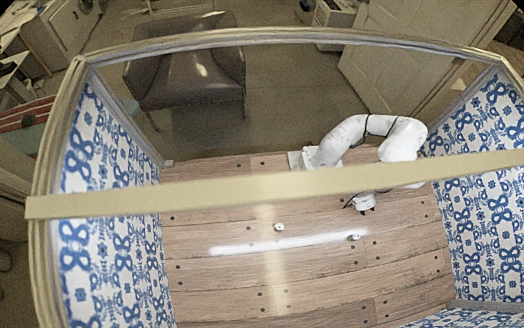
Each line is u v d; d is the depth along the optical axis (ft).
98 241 1.503
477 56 1.584
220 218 3.044
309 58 7.803
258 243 2.942
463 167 1.027
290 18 8.842
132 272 1.890
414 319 2.539
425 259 2.876
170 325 2.307
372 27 5.226
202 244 2.911
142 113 6.738
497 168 1.037
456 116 2.591
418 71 4.586
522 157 1.078
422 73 4.484
